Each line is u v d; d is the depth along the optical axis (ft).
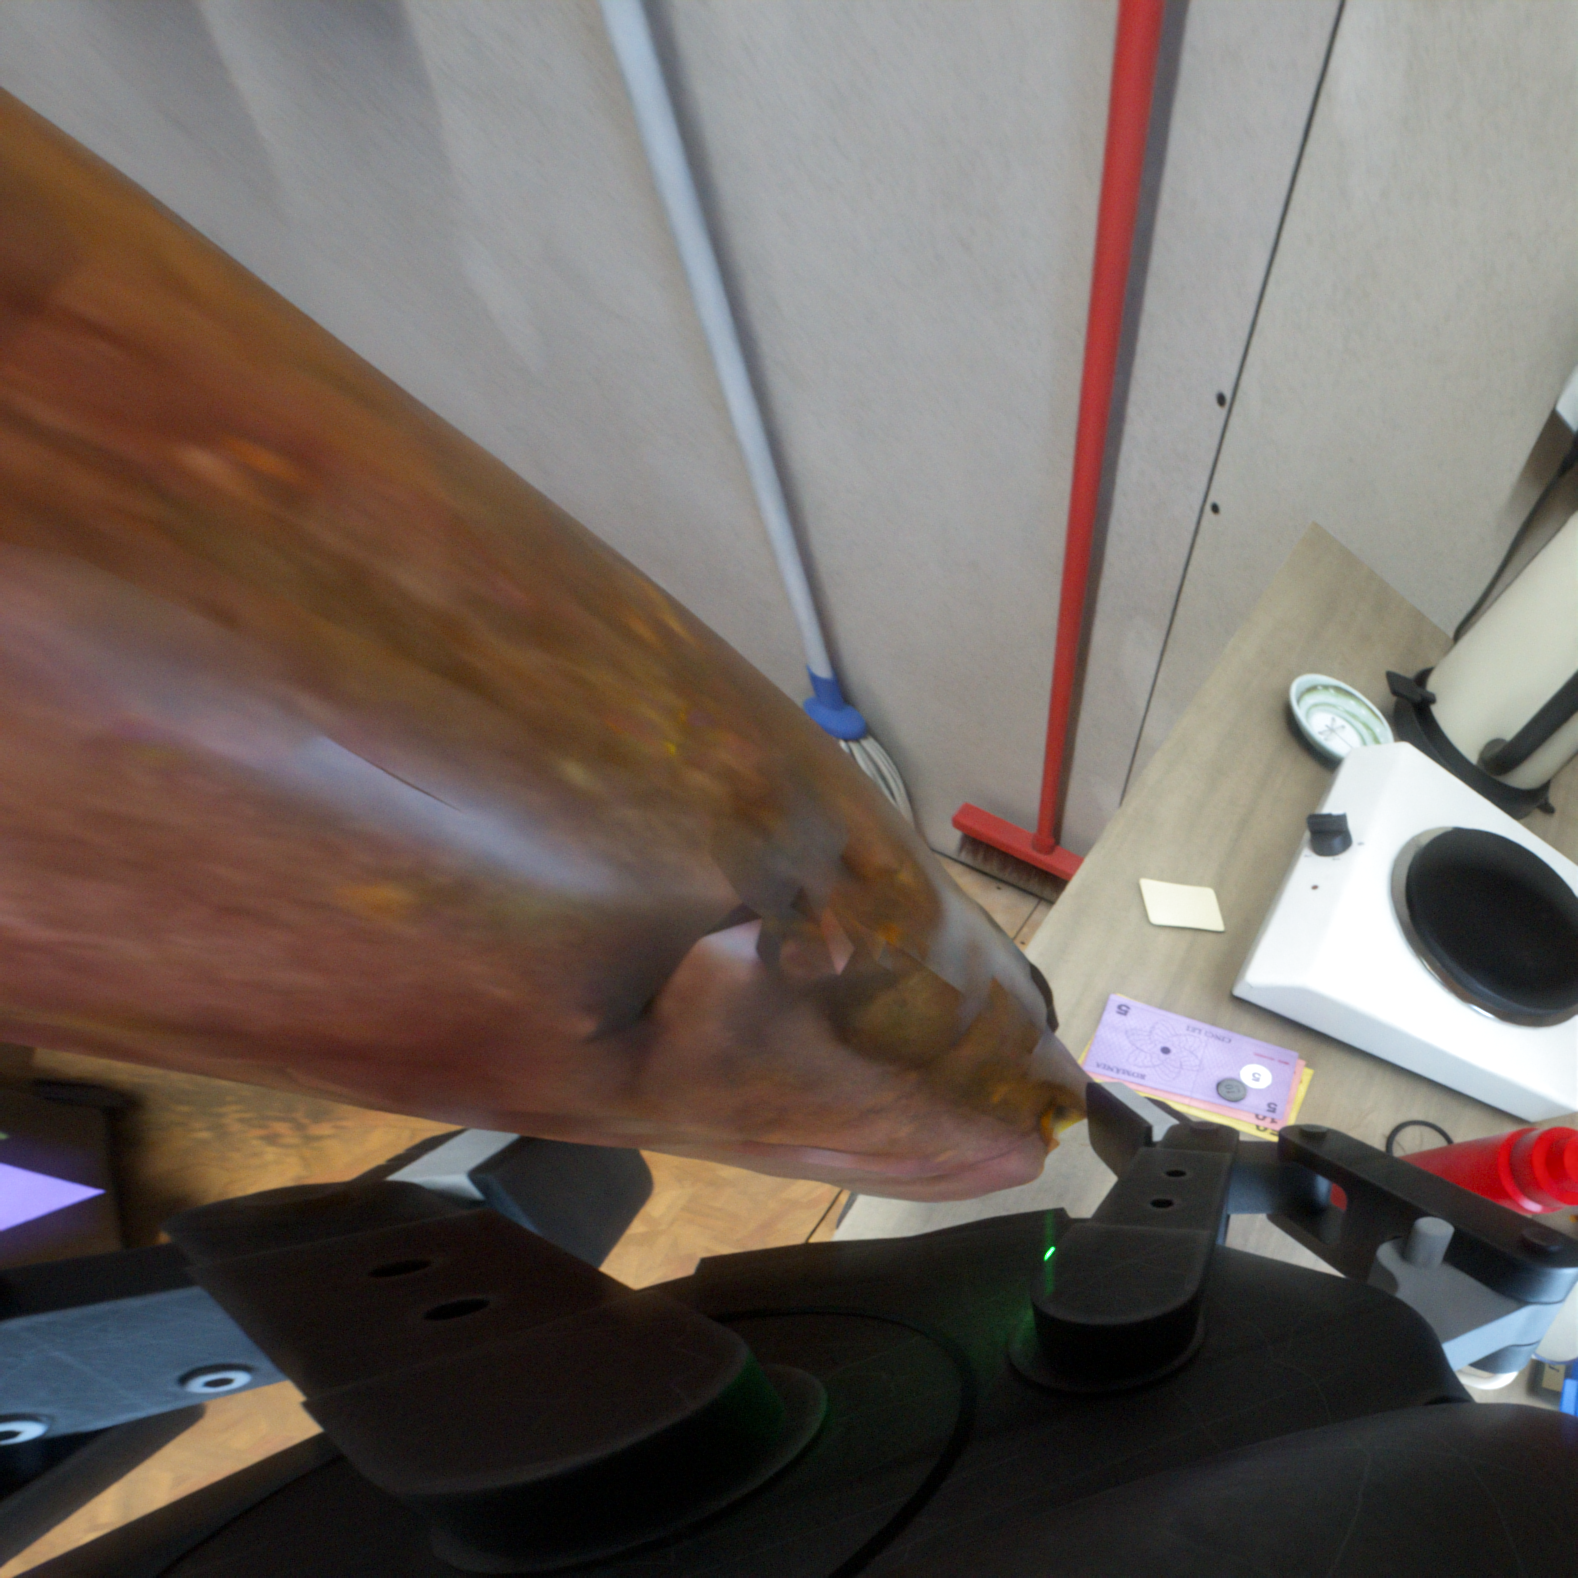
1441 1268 0.242
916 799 3.294
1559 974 1.394
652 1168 2.818
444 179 1.481
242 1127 2.289
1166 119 1.226
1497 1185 0.850
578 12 1.233
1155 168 1.282
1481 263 1.320
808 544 2.136
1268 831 1.397
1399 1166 0.298
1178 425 1.660
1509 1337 0.231
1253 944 1.240
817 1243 0.184
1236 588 2.018
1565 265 1.303
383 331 1.786
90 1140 2.027
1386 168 1.233
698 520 2.128
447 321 1.737
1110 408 1.559
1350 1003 1.143
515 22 1.258
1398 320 1.416
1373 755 1.368
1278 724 1.480
